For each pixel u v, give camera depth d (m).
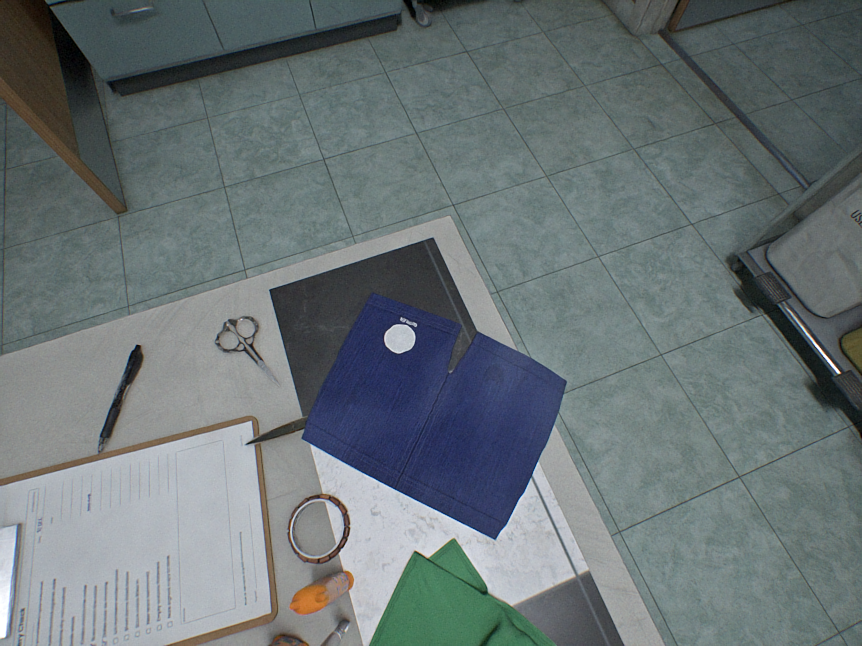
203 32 1.729
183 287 1.497
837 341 1.285
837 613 1.107
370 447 0.529
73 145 1.399
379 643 0.446
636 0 1.967
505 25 2.083
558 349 1.403
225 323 0.598
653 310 1.460
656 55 1.993
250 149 1.758
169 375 0.572
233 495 0.507
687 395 1.341
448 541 0.489
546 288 1.495
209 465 0.521
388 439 0.533
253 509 0.501
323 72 1.946
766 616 1.105
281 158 1.738
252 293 0.622
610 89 1.901
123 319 0.605
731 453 1.269
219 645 0.452
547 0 2.164
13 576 0.471
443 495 0.507
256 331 0.593
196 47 1.766
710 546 1.170
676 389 1.348
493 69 1.954
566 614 0.462
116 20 1.597
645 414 1.316
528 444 0.531
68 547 0.485
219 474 0.517
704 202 1.646
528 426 0.540
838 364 1.258
